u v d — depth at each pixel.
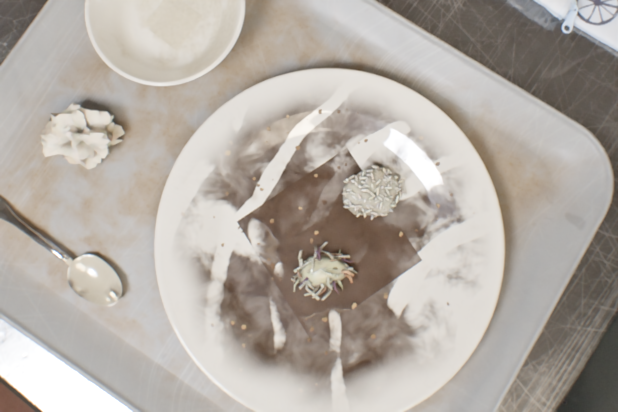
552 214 0.661
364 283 0.644
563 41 0.695
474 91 0.677
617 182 0.669
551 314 0.648
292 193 0.659
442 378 0.616
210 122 0.660
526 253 0.655
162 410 0.623
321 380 0.622
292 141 0.668
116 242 0.660
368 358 0.629
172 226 0.644
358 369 0.625
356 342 0.635
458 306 0.631
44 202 0.668
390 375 0.621
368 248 0.650
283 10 0.700
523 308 0.639
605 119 0.680
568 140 0.664
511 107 0.672
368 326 0.637
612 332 1.259
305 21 0.698
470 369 0.635
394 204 0.650
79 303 0.651
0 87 0.676
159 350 0.642
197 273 0.639
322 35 0.695
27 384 0.641
